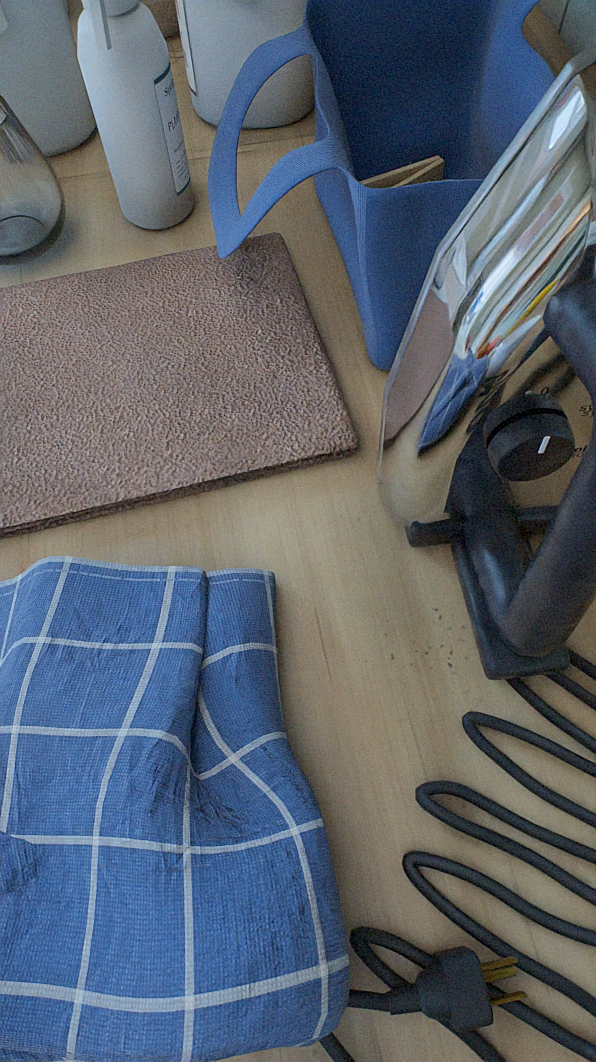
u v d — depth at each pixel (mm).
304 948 254
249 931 253
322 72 404
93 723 302
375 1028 290
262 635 341
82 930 269
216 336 454
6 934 270
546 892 312
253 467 408
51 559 354
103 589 347
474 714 342
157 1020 242
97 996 254
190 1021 239
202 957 248
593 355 216
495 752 335
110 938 263
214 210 466
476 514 365
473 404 287
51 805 296
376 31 454
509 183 241
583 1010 291
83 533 405
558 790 332
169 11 625
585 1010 291
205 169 558
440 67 481
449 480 332
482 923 307
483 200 253
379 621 375
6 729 308
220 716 313
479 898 312
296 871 272
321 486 416
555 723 343
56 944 268
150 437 417
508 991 295
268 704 320
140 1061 240
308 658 366
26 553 400
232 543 399
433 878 316
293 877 270
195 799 293
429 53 471
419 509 359
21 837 292
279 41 419
